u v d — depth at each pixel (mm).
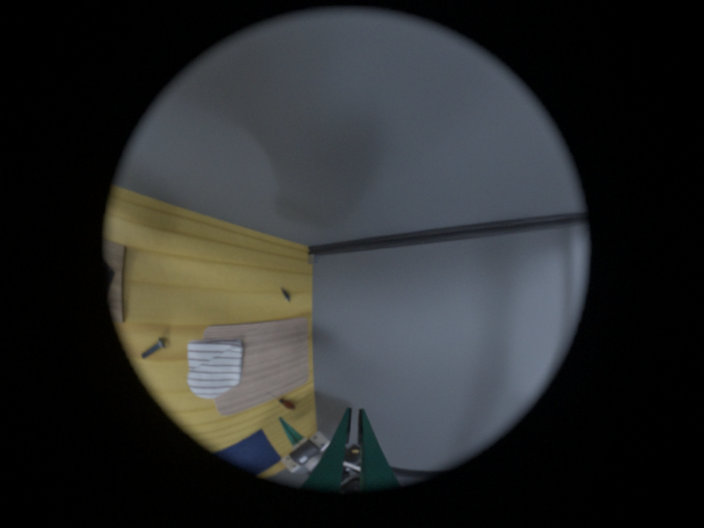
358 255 513
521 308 253
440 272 384
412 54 55
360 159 170
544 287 224
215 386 224
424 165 171
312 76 76
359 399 408
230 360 275
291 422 367
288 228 397
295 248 533
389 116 112
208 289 283
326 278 558
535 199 181
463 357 304
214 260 304
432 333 362
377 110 107
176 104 58
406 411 330
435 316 368
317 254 569
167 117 65
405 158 163
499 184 175
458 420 245
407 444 282
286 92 87
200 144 115
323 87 86
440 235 374
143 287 157
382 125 122
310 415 444
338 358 477
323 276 566
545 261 232
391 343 409
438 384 315
